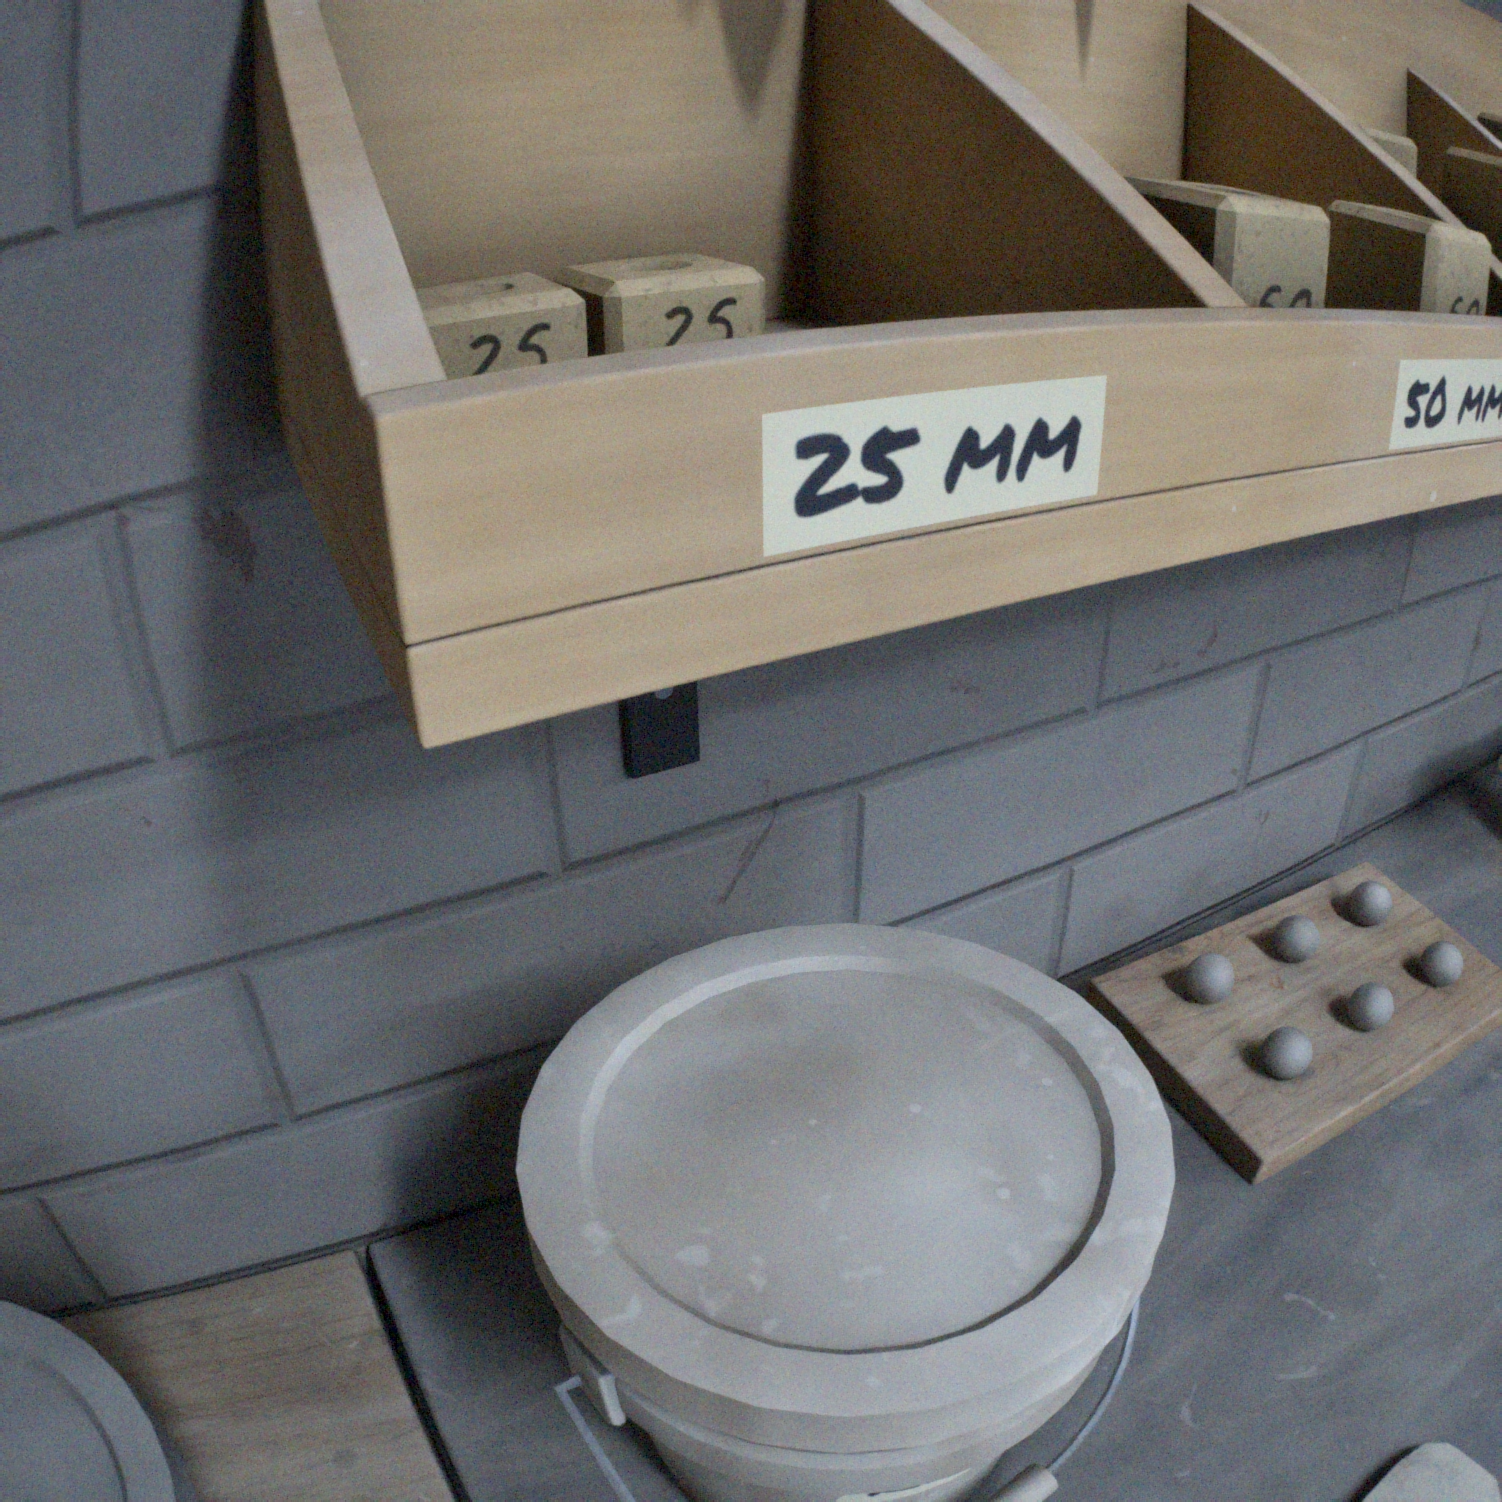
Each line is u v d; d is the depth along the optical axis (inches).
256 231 9.95
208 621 11.52
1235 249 8.36
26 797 11.18
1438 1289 14.77
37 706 10.86
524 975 15.69
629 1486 13.07
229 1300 15.10
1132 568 7.81
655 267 10.28
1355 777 24.35
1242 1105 17.90
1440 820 25.94
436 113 9.77
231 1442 12.86
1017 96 9.04
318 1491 12.42
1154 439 7.38
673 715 14.67
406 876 14.12
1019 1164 10.88
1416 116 15.44
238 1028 13.84
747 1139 11.21
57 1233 13.66
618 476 5.78
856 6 10.24
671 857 15.98
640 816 15.42
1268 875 24.16
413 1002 15.00
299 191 6.49
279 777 12.72
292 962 13.84
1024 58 12.28
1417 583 22.32
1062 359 6.74
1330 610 20.99
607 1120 11.44
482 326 8.72
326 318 6.07
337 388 6.11
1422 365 8.48
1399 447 8.76
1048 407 6.82
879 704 16.51
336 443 6.62
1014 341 6.52
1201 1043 19.23
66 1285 14.10
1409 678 23.80
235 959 13.41
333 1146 15.43
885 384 6.26
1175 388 7.27
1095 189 8.37
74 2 7.72
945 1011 12.80
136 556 10.80
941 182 10.03
